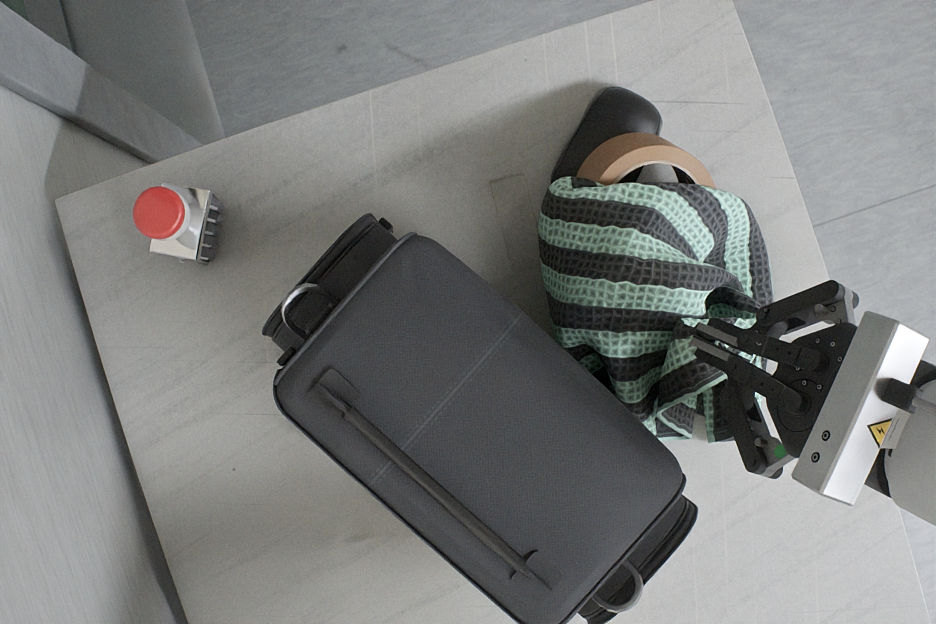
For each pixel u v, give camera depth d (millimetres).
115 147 1000
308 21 1605
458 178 742
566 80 744
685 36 746
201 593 731
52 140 817
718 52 745
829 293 534
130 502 739
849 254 1592
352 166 742
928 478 430
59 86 830
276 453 735
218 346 737
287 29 1604
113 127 960
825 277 740
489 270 740
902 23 1606
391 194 741
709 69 745
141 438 735
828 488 425
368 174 742
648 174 742
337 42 1603
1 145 703
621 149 670
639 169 719
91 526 655
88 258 740
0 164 692
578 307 645
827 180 1596
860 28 1605
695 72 745
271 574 732
